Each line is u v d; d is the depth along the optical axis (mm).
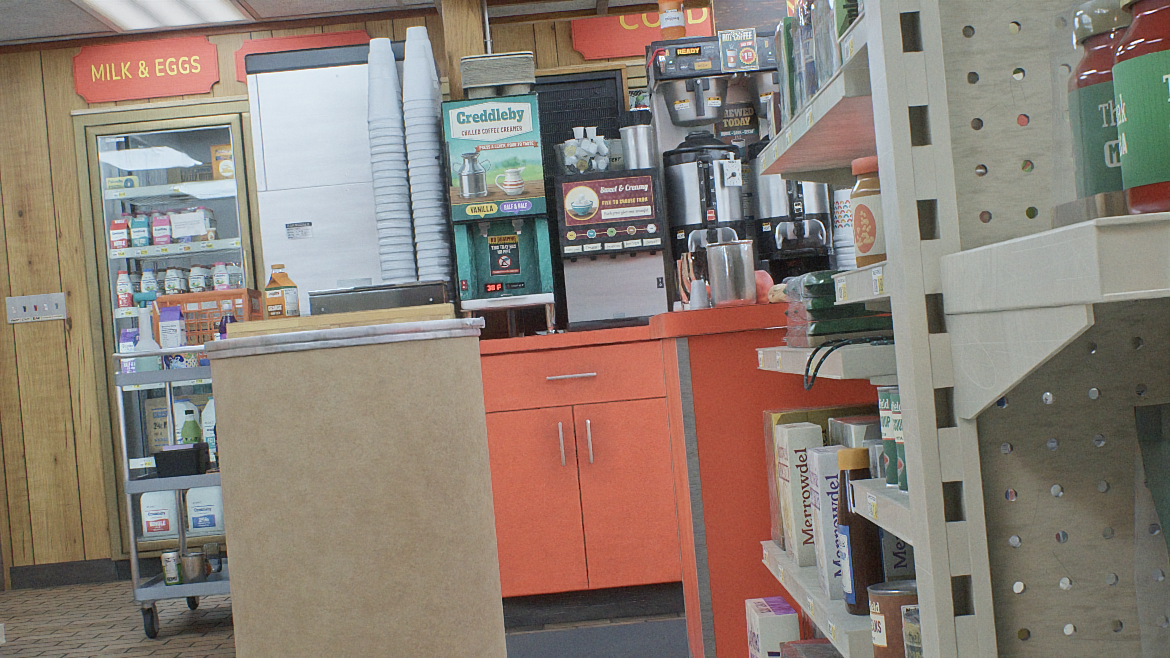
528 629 5516
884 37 998
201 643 5840
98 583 7917
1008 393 1010
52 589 7842
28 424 7980
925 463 996
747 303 3051
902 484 1759
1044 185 1011
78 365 7983
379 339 3613
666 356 3360
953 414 1005
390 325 3618
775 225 5665
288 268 6117
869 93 1985
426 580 3638
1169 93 731
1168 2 739
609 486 5519
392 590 3608
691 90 5639
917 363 996
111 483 7968
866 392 2974
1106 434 1010
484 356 5521
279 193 6119
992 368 900
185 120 7973
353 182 6121
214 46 7983
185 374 6000
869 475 2087
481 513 3774
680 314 2954
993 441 1009
